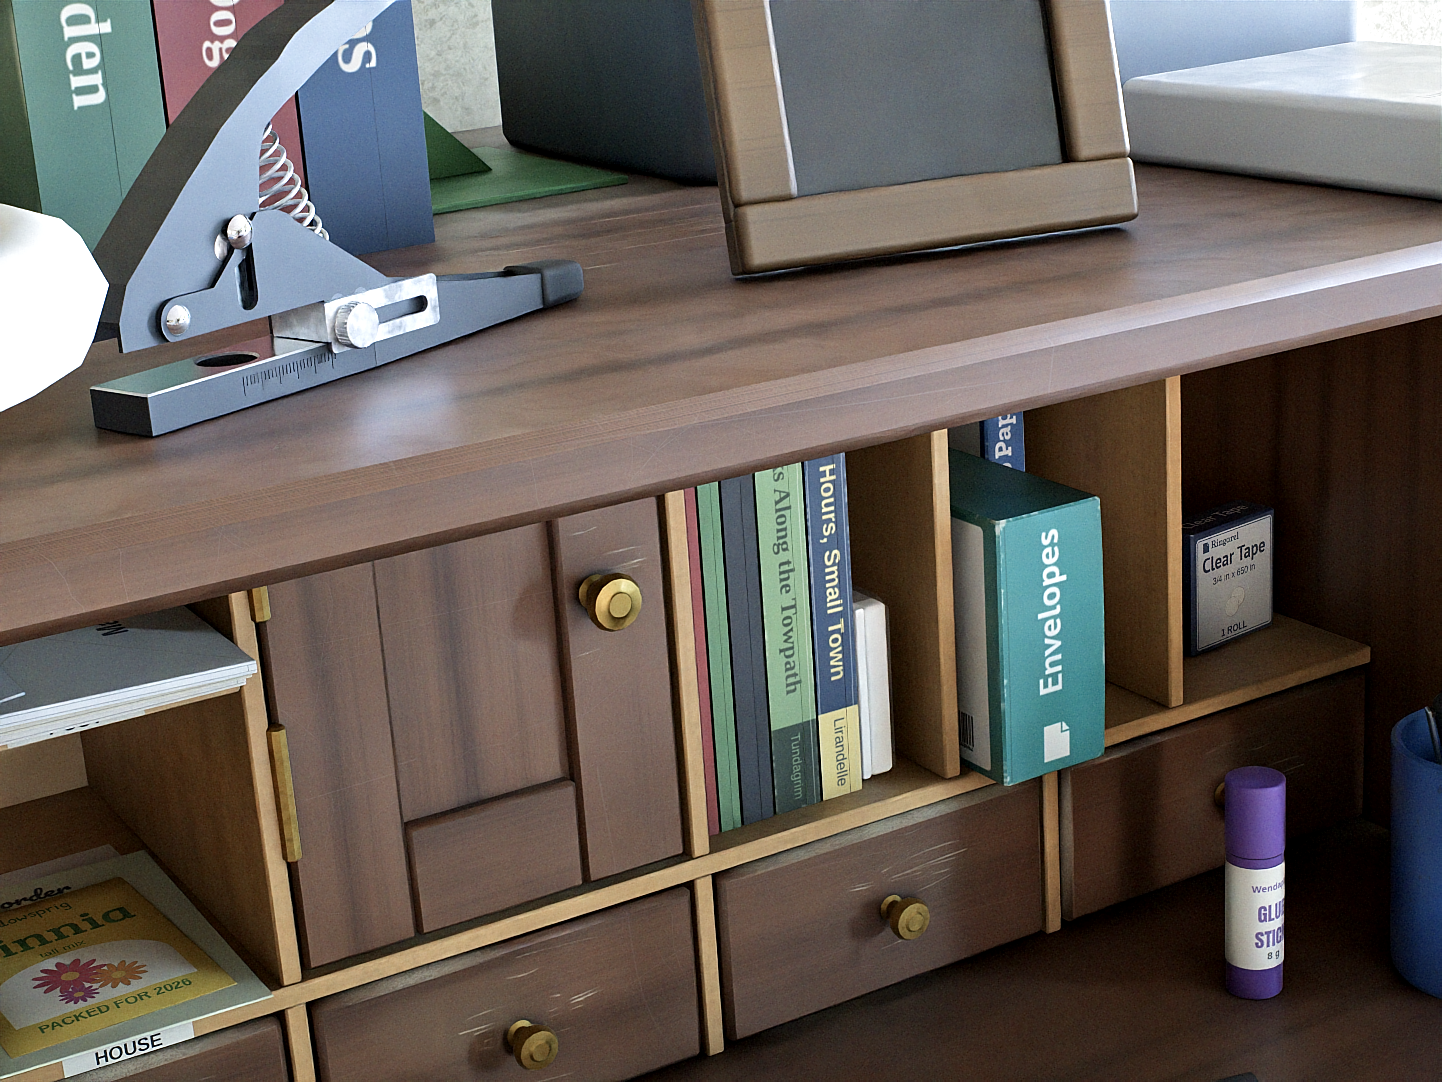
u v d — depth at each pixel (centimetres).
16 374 32.0
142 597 51.2
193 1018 82.8
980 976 100.3
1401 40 139.9
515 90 97.9
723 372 60.0
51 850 97.6
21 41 71.7
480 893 88.3
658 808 91.5
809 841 95.4
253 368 59.6
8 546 49.9
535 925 89.6
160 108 74.3
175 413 57.8
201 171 57.6
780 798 96.2
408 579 84.5
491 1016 89.5
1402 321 69.4
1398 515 106.5
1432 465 104.1
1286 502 112.6
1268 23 98.6
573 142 94.5
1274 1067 91.8
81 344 34.0
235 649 79.4
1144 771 103.9
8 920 90.5
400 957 87.0
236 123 58.3
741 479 91.7
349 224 78.4
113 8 72.9
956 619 97.7
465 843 87.5
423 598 85.0
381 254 78.7
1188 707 104.5
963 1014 97.4
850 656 96.3
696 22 70.2
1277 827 94.7
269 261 59.5
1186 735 104.8
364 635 83.5
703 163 86.9
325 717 83.4
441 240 80.4
